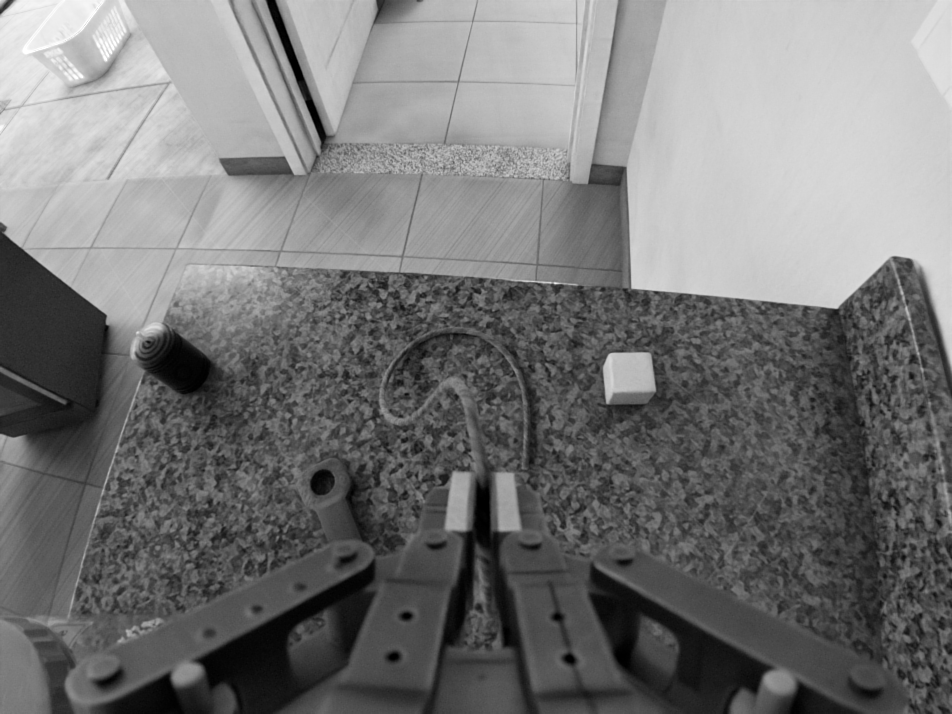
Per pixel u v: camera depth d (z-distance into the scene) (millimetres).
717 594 84
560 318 356
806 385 322
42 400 1149
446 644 80
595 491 305
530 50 1897
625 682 67
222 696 69
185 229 1623
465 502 125
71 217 1714
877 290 295
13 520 1224
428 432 328
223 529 309
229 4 1100
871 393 296
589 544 292
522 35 1946
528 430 320
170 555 303
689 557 284
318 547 301
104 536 310
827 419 311
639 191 1271
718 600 82
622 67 1183
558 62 1853
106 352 1438
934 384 244
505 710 62
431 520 124
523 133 1687
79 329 1319
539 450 318
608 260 1443
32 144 1972
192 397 350
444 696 65
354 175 1657
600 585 95
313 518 309
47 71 2270
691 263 802
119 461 333
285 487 318
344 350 357
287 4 1276
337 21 1674
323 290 380
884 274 288
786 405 318
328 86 1634
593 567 96
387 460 322
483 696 65
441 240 1513
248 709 76
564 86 1785
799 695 62
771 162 516
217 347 366
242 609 80
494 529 112
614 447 315
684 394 326
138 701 60
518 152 1649
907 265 277
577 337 349
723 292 652
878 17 311
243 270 395
